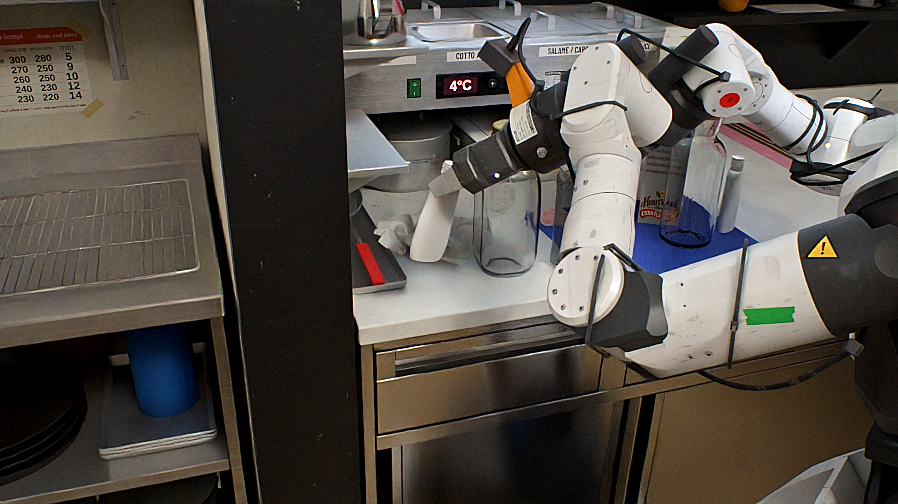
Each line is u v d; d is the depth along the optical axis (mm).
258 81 894
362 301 1148
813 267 585
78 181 1556
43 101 1549
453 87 1377
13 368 1489
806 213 1474
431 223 1005
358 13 1009
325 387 1107
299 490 1172
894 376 734
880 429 826
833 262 576
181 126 1660
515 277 1223
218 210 1579
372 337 1095
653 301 658
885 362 733
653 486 1470
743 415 1465
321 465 1165
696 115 1048
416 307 1135
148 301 1136
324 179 971
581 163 813
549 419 1360
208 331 1726
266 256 991
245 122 909
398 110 1369
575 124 803
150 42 1569
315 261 1016
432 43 1378
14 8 1464
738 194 1354
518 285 1200
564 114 817
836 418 1567
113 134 1622
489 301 1154
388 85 1344
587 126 794
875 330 733
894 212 555
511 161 905
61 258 1253
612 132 786
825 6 1969
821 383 1501
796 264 594
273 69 893
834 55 2085
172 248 1293
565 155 849
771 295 602
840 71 2156
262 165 938
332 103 933
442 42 1385
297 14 876
